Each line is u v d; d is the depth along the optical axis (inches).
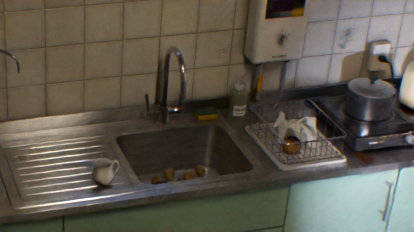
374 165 131.54
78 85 137.19
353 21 144.31
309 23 142.34
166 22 135.64
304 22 137.30
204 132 141.79
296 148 131.41
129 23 134.11
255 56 138.21
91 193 123.84
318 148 135.18
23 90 135.18
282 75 146.04
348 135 135.45
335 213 135.47
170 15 135.21
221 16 137.57
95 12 131.76
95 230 125.26
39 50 132.52
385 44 146.50
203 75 142.11
